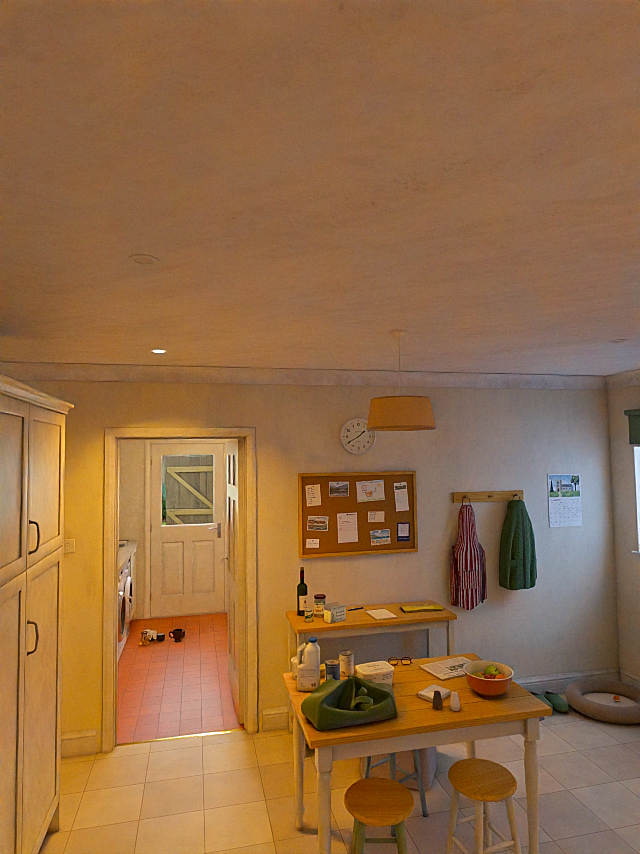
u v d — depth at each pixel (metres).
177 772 3.246
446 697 2.527
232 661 4.256
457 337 2.875
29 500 2.261
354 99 0.939
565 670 4.273
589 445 4.441
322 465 3.924
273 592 3.792
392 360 3.552
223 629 5.922
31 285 1.920
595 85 0.911
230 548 4.561
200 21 0.766
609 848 2.577
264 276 1.857
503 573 4.117
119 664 4.957
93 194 1.264
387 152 1.105
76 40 0.798
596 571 4.388
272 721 3.722
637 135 1.057
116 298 2.090
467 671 2.625
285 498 3.850
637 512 4.212
